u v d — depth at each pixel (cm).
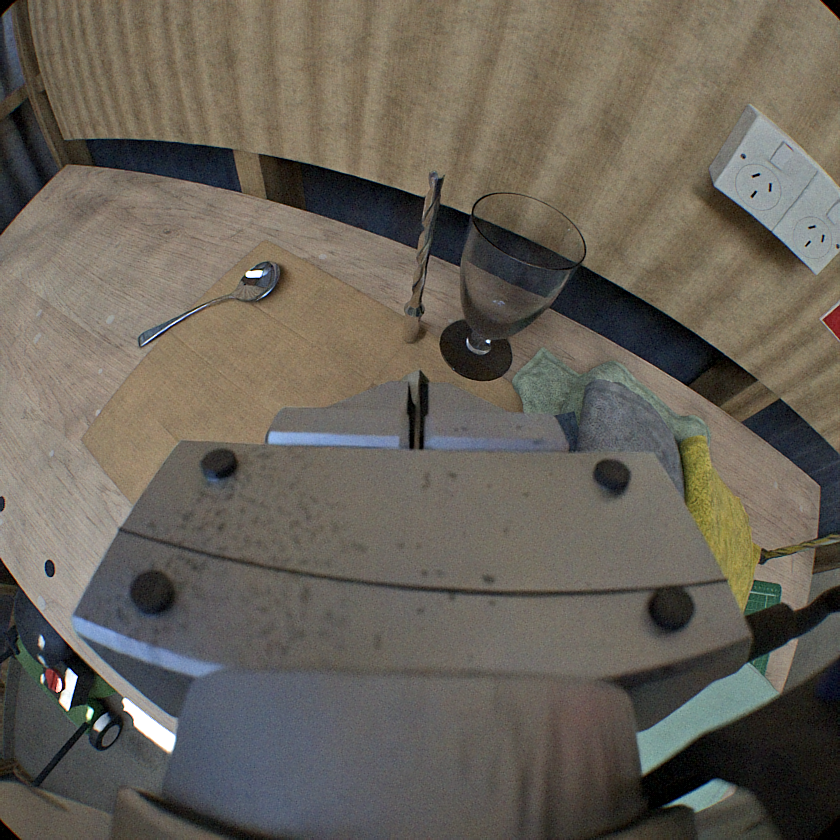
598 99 21.2
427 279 42.3
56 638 64.1
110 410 33.0
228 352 36.5
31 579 25.5
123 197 45.1
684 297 32.5
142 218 43.3
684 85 16.3
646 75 17.4
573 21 16.1
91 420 32.8
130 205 44.4
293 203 52.6
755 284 26.3
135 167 59.8
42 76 26.0
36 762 55.8
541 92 22.8
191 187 46.0
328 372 36.7
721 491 29.2
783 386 32.6
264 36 23.9
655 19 12.8
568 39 17.7
